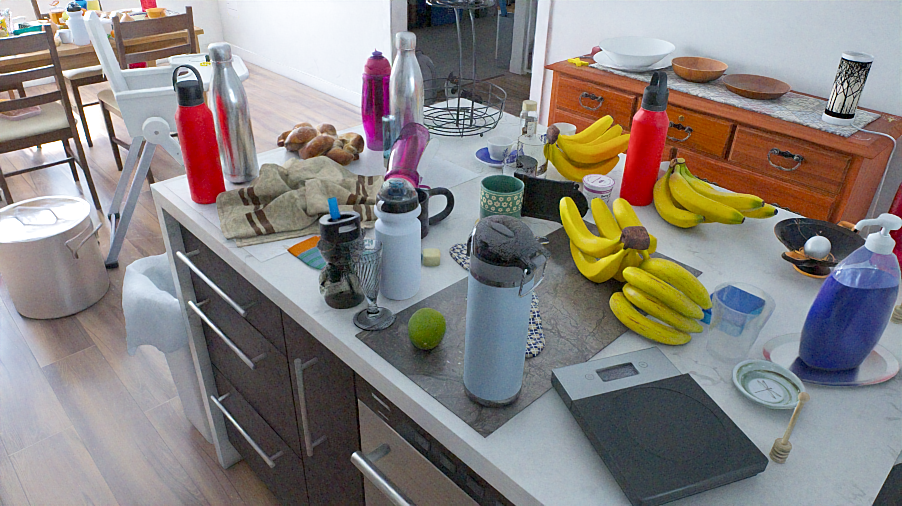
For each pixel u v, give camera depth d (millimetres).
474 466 803
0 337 2355
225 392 1667
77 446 1924
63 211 2458
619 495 733
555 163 1439
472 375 823
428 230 1243
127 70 2801
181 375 1844
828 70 2379
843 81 2051
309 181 1292
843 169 2032
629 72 2605
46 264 2340
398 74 1422
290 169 1394
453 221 1293
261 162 1524
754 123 2173
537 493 733
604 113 2626
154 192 1406
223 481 1831
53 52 2824
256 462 1688
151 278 1798
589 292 1081
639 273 969
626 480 713
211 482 1827
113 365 2241
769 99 2348
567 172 1434
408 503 940
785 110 2241
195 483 1822
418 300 1056
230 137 1349
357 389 1046
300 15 4870
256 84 5138
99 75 3832
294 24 4976
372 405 1026
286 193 1260
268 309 1222
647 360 897
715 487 737
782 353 954
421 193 1235
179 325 1610
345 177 1412
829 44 2346
